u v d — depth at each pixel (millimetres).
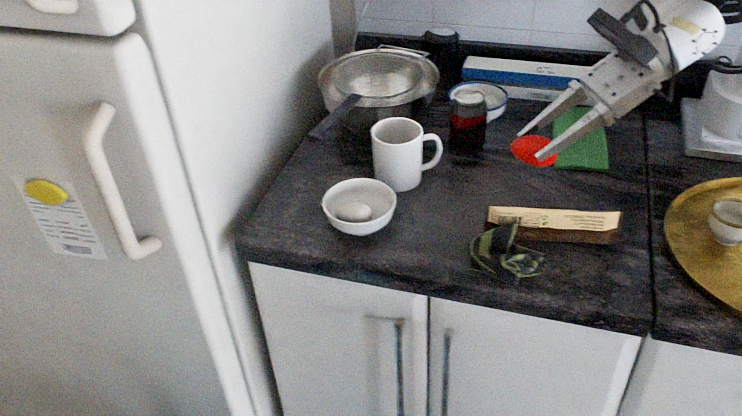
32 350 1220
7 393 1390
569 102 960
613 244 906
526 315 891
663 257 881
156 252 903
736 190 981
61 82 751
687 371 861
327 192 954
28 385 1329
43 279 1044
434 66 1155
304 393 1193
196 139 872
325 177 1067
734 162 1044
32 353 1228
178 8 787
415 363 1034
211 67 882
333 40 1409
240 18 940
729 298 812
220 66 905
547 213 879
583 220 877
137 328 1050
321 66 1285
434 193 1018
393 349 1027
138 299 994
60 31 710
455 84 1296
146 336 1058
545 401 992
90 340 1125
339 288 973
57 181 870
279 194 1036
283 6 1074
